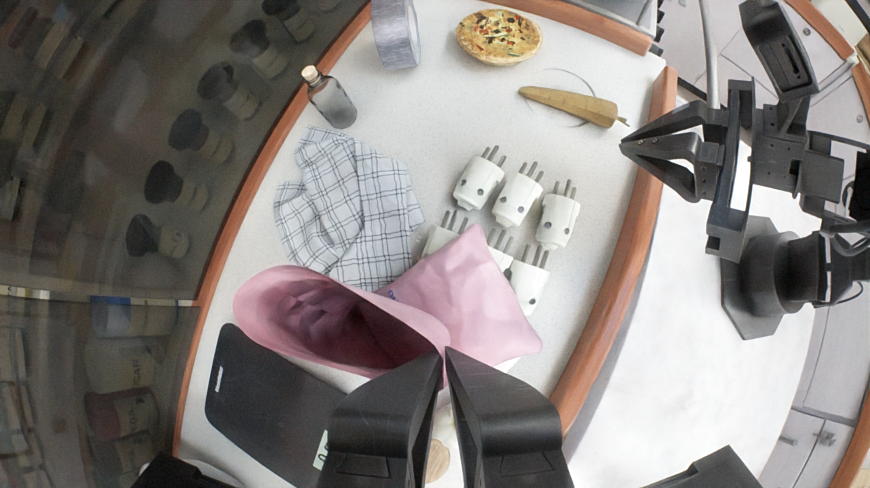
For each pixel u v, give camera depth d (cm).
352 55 38.5
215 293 35.5
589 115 30.3
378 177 32.0
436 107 35.0
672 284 34.4
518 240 31.2
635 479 30.0
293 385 30.1
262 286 15.5
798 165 9.1
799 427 35.2
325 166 33.5
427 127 34.7
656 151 17.1
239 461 31.1
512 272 28.7
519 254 31.0
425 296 26.1
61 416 19.4
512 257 28.5
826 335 39.2
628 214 29.1
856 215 6.1
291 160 36.7
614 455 31.5
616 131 31.5
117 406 26.2
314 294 20.0
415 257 32.4
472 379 8.9
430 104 35.2
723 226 11.6
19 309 10.8
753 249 29.8
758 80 75.0
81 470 20.6
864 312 24.8
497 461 5.7
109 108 22.3
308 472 28.1
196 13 27.0
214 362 32.0
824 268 17.8
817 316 45.9
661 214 36.1
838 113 39.1
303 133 36.9
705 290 33.3
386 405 7.0
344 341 28.3
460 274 24.5
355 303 27.5
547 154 32.2
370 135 35.6
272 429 29.6
